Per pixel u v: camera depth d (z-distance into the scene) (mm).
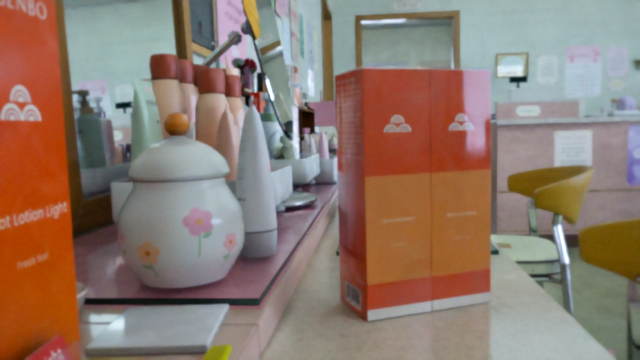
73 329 234
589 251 1004
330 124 3332
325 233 772
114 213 568
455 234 432
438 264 429
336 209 1003
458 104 423
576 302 2623
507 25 5581
